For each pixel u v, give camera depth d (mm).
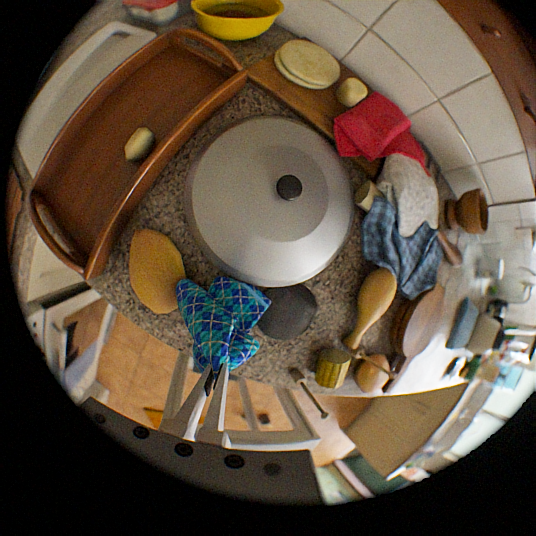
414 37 206
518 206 309
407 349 295
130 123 187
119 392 574
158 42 178
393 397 1175
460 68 200
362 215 319
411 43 220
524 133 176
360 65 326
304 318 258
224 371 105
